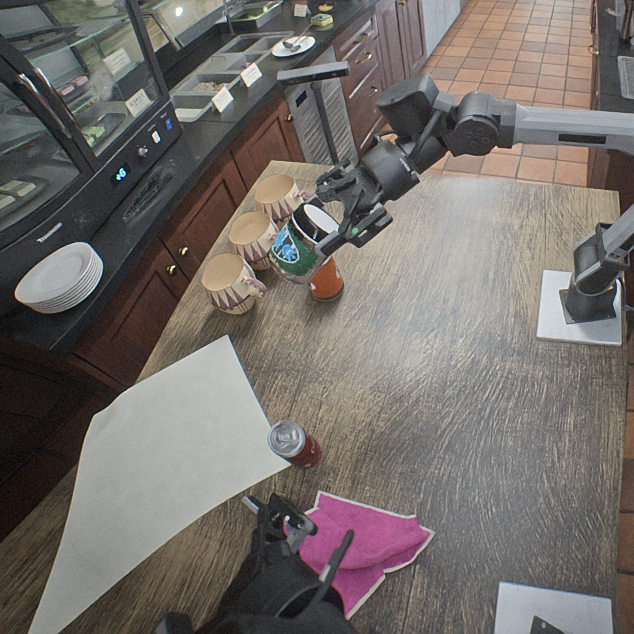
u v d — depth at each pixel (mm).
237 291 795
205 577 486
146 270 1047
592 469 619
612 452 638
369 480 615
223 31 2100
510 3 4598
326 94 2016
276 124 1672
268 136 1627
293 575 244
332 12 2105
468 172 2529
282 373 764
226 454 623
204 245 1316
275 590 231
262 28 2041
